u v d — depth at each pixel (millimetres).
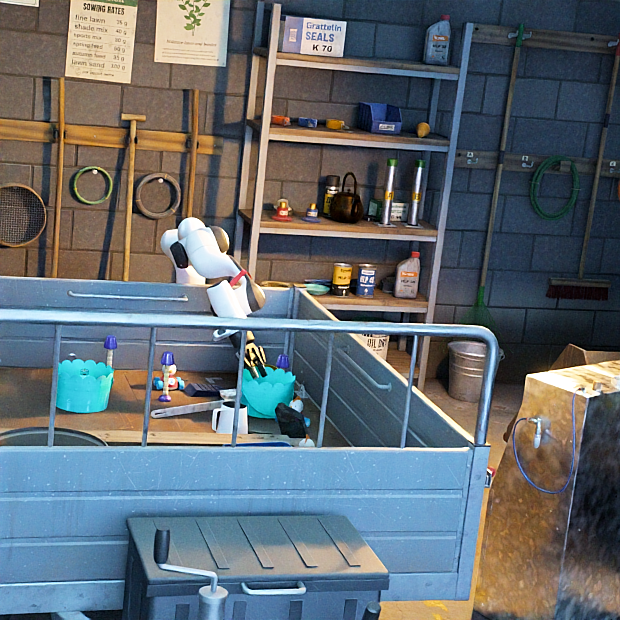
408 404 3201
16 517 3003
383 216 6447
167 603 2712
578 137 6922
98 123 6255
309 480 3173
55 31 6101
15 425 4056
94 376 4373
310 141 6187
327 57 6105
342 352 4192
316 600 2801
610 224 7100
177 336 4753
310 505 3191
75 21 6106
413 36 6551
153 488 3073
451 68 6276
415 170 6461
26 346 4618
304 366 4720
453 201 6830
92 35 6141
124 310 4680
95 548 3072
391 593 3305
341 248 6734
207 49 6298
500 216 6922
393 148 6676
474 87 6702
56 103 6181
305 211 6633
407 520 3271
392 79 6578
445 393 6809
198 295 4734
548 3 6693
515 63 6635
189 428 4188
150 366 3005
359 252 6765
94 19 6126
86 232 6369
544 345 7187
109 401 4370
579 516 4112
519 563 4239
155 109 6308
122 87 6247
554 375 4181
